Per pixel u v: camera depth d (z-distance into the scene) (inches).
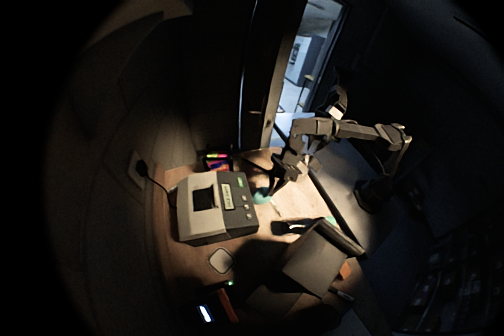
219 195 12.72
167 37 10.67
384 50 42.95
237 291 12.08
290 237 17.25
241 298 11.73
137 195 9.23
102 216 3.65
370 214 24.55
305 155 14.80
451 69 23.10
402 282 48.46
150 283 6.45
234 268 13.48
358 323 11.52
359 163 32.63
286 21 9.37
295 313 11.92
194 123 46.64
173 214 14.46
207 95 40.19
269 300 9.10
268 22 13.55
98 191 3.58
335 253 9.02
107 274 2.32
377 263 53.03
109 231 4.04
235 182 14.78
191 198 11.48
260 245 15.79
